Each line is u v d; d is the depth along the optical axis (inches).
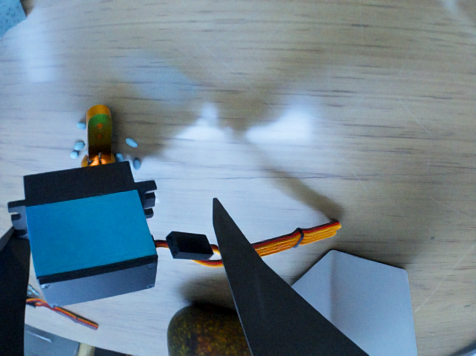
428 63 4.63
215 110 5.13
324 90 4.92
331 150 5.62
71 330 11.98
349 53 4.56
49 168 5.94
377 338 6.37
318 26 4.33
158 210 6.61
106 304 9.69
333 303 6.47
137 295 9.07
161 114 5.17
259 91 4.93
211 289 8.58
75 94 4.90
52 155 5.72
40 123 5.25
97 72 4.68
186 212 6.63
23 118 5.17
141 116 5.19
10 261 4.11
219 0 4.10
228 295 8.76
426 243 7.24
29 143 5.53
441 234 7.05
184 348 7.96
